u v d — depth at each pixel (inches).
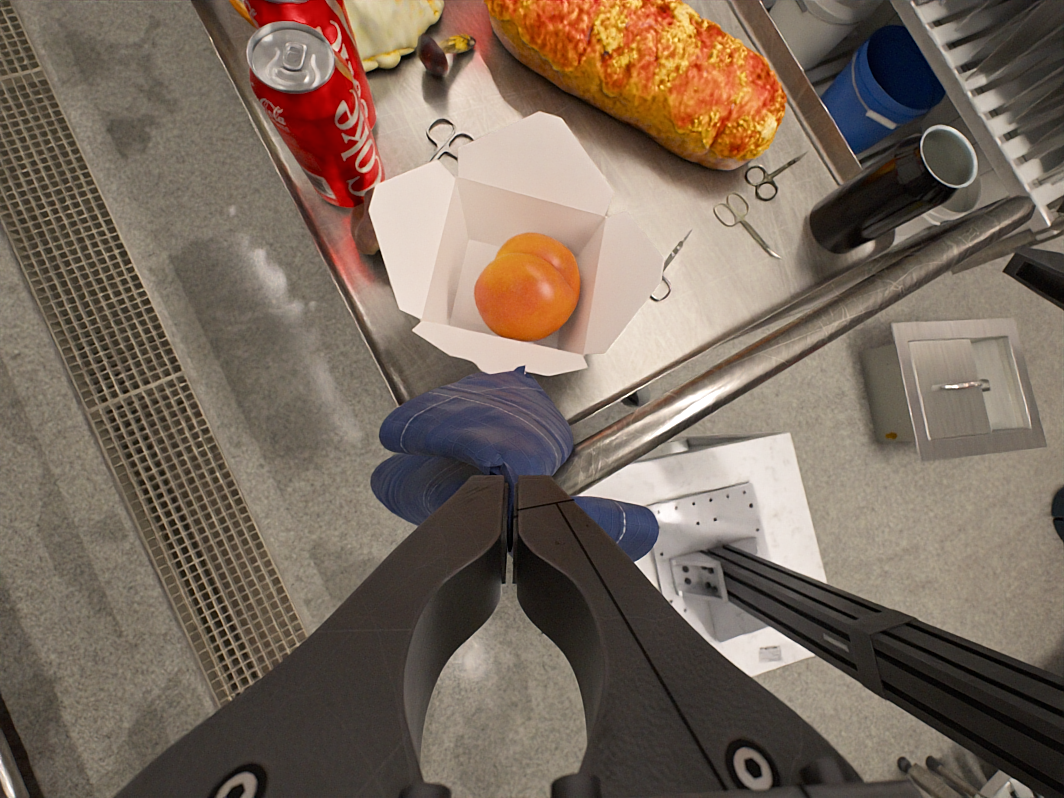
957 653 13.93
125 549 38.23
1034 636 53.90
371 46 14.44
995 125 35.63
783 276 16.88
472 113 15.56
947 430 48.63
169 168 44.12
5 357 38.91
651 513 5.91
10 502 37.27
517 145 11.63
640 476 28.73
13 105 42.55
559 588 3.05
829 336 9.96
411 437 5.81
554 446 5.30
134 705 36.57
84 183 42.52
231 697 37.98
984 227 11.31
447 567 2.94
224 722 2.00
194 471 40.41
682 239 16.31
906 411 50.21
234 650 41.38
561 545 3.19
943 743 49.38
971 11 48.10
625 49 14.21
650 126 15.93
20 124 42.27
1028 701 11.83
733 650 27.98
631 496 28.40
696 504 28.71
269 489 41.06
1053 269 11.09
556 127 11.27
